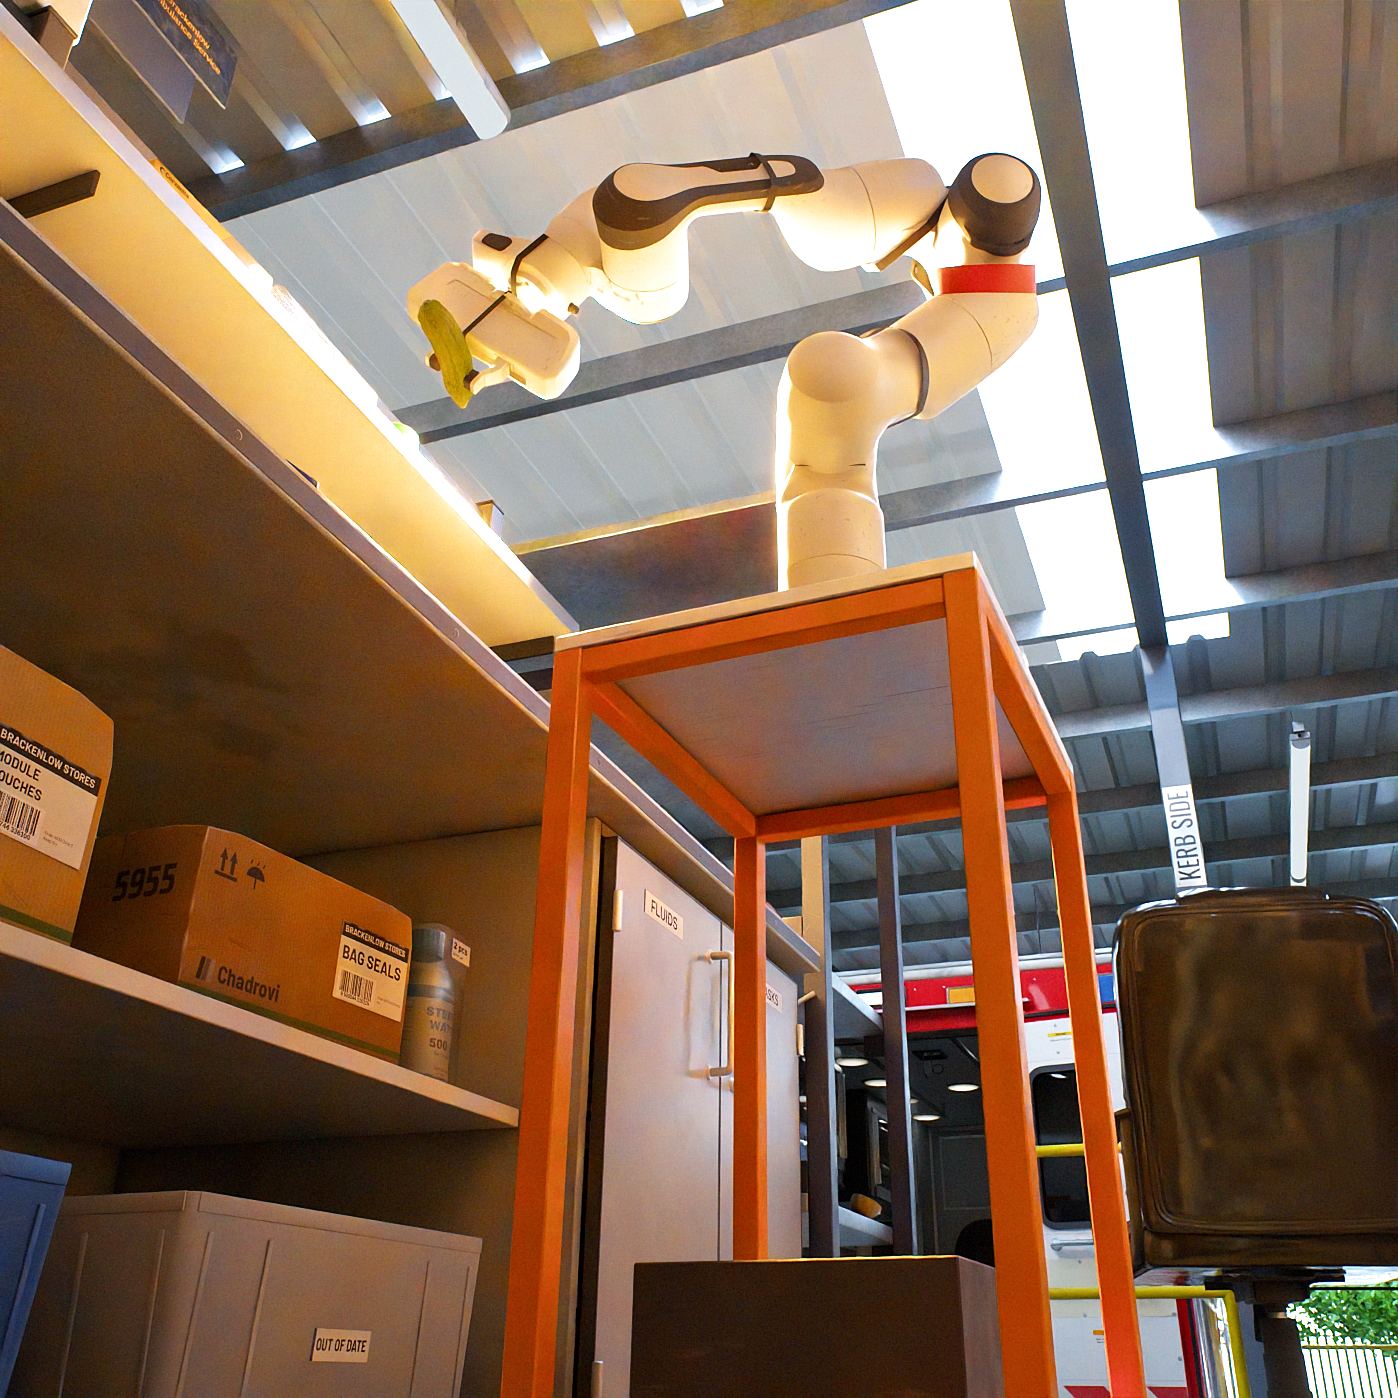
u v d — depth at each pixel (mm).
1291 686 6815
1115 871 8996
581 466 5299
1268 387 4890
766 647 1133
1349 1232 2309
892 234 1559
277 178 3894
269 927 1209
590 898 1613
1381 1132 2357
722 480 5366
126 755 1511
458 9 3532
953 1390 887
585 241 1523
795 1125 2145
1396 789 8064
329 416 2144
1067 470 5182
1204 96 3750
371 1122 1497
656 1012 1693
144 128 3878
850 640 1174
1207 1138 2397
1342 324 4598
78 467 1034
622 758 3022
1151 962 2492
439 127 3722
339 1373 1116
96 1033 1121
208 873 1155
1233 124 3832
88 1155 1645
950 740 1354
